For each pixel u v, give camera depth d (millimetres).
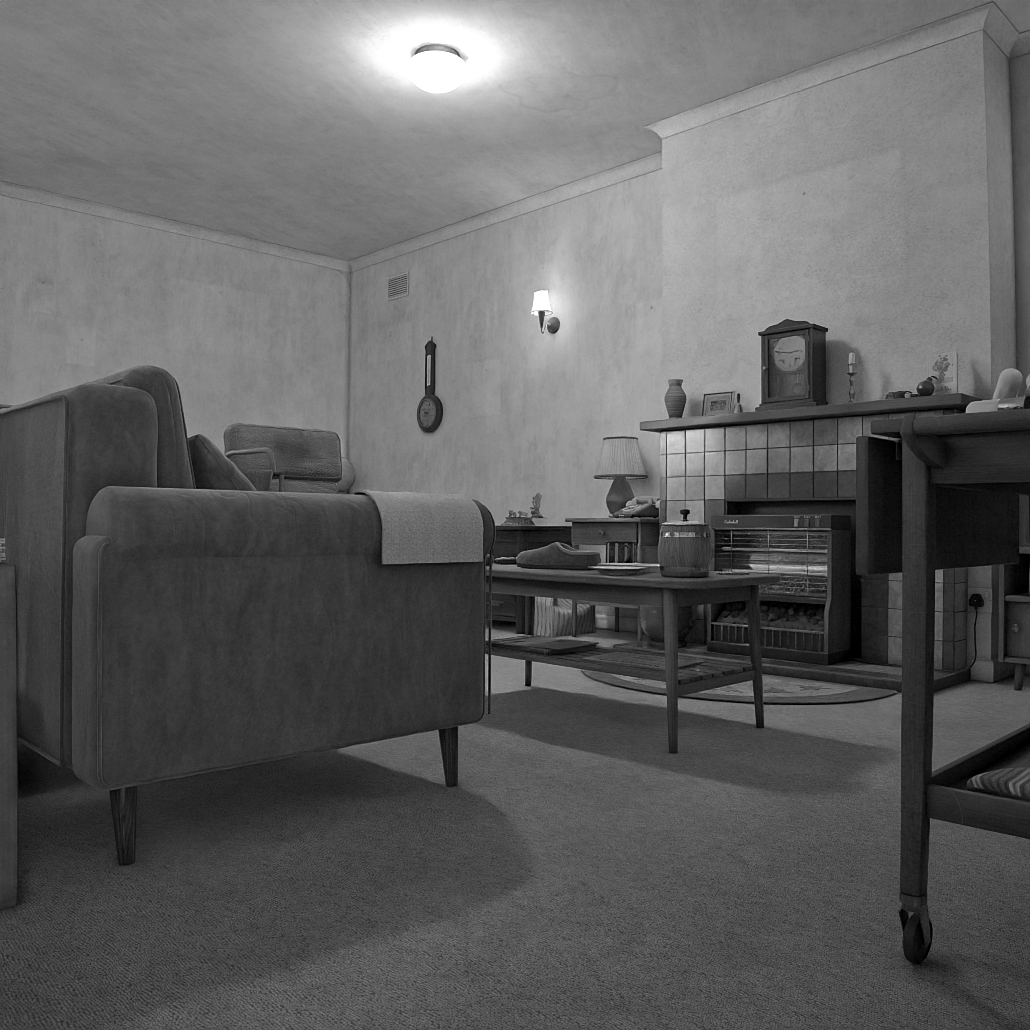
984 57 3332
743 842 1616
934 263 3459
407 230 6023
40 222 5286
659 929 1260
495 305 5671
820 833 1661
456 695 1922
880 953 1180
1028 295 3488
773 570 3609
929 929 1146
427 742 2358
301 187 5241
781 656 3546
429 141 4601
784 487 3761
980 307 3336
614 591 2417
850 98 3706
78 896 1337
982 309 3331
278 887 1394
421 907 1330
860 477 1176
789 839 1630
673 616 2276
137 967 1124
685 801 1862
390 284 6437
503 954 1183
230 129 4447
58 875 1415
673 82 3948
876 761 2177
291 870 1465
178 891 1368
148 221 5725
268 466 4207
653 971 1138
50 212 5326
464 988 1092
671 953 1187
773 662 3491
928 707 1132
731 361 4106
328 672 1702
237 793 1884
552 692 3086
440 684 1891
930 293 3470
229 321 6139
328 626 1702
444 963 1156
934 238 3459
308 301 6569
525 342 5477
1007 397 1207
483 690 1985
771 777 2041
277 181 5146
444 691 1899
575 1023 1014
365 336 6663
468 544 1924
